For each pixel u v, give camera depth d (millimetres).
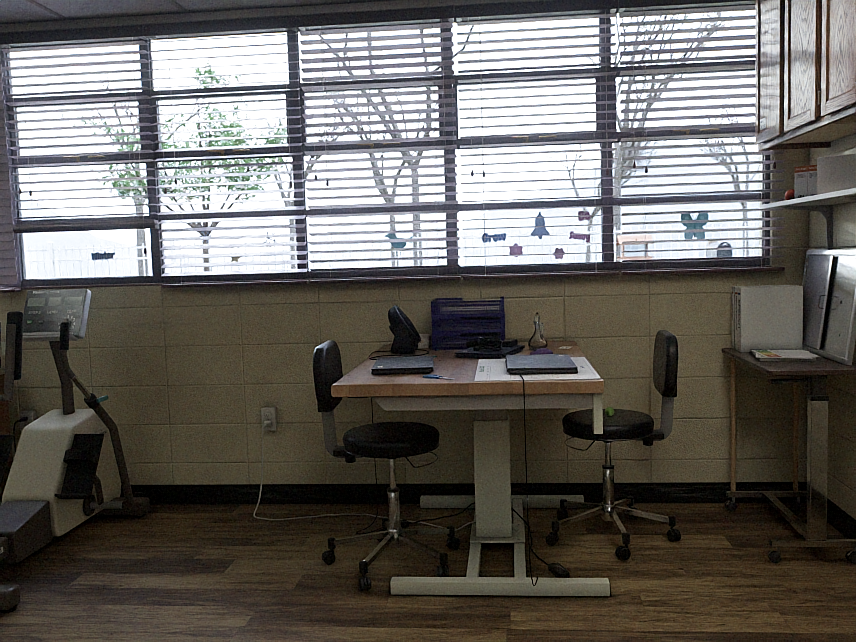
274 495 4193
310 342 4109
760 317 3679
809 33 2922
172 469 4236
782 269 3809
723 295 3902
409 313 4049
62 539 3754
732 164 3823
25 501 3560
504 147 3978
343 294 4072
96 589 3167
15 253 4239
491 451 3397
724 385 3939
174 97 4096
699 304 3916
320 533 3726
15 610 2997
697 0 3720
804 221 3838
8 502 3559
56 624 2870
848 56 2595
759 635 2629
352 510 4047
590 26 3809
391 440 3117
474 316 3733
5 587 2998
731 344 3918
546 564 3270
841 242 3467
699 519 3755
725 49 3780
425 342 3836
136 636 2759
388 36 3889
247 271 4077
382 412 4106
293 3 3872
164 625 2835
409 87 3994
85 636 2771
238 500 4214
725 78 3791
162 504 4246
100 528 3893
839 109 2665
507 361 3090
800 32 3011
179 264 4112
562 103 3835
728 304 3903
